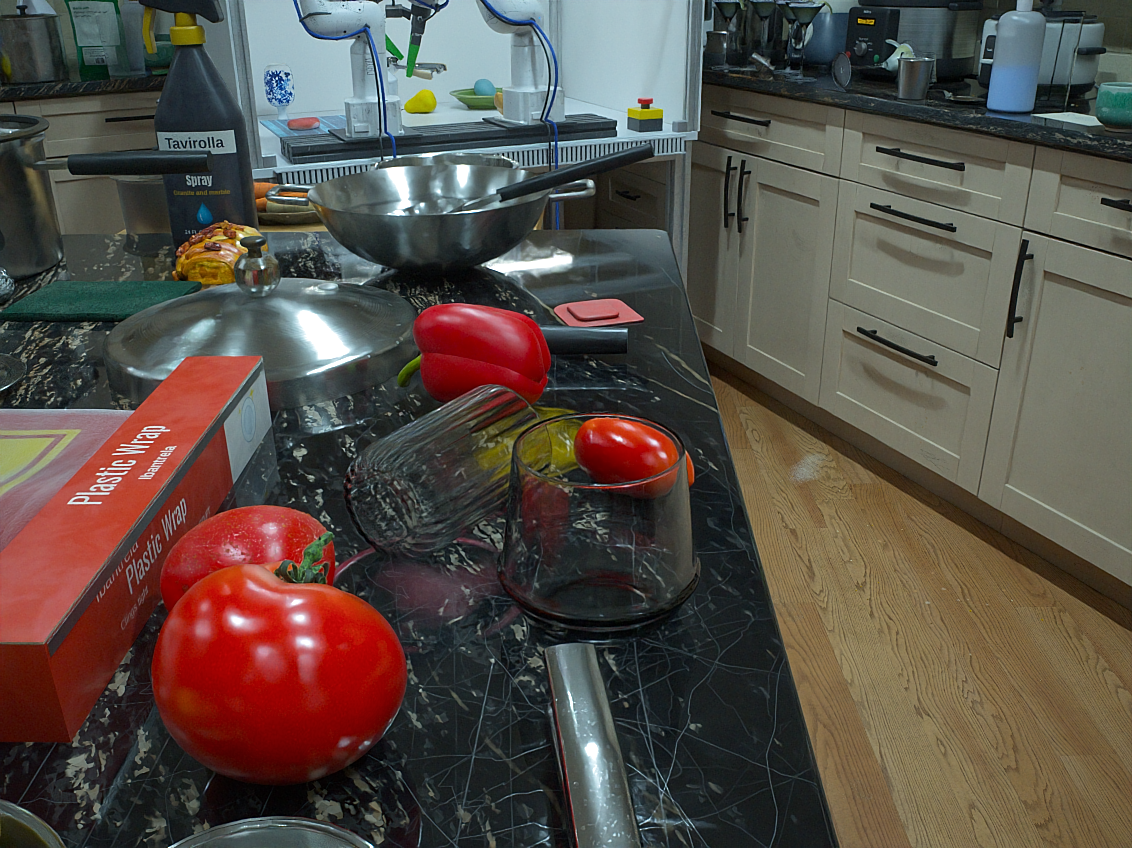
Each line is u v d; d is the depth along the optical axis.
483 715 0.424
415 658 0.459
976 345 2.168
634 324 0.871
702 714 0.422
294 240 1.148
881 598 2.101
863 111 2.363
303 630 0.352
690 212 3.119
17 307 0.908
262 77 2.966
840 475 2.601
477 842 0.362
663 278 0.995
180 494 0.530
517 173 1.088
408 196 1.111
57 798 0.381
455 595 0.504
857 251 2.467
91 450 0.626
